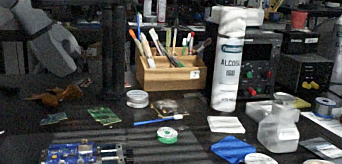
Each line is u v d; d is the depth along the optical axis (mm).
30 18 715
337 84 944
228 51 665
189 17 2208
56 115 665
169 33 896
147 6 1939
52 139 568
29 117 653
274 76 777
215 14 843
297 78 827
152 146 558
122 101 755
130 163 493
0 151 524
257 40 736
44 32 728
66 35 782
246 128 644
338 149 561
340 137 623
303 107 763
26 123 627
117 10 590
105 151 511
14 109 688
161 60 875
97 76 929
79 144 502
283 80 887
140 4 3211
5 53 2108
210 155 541
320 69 821
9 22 1805
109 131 605
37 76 907
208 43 870
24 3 700
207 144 576
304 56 863
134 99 712
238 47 663
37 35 732
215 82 705
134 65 3885
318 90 840
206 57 923
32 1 478
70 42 796
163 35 1752
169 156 529
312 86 821
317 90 839
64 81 875
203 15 2256
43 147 541
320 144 580
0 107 695
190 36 922
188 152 544
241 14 641
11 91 768
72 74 938
